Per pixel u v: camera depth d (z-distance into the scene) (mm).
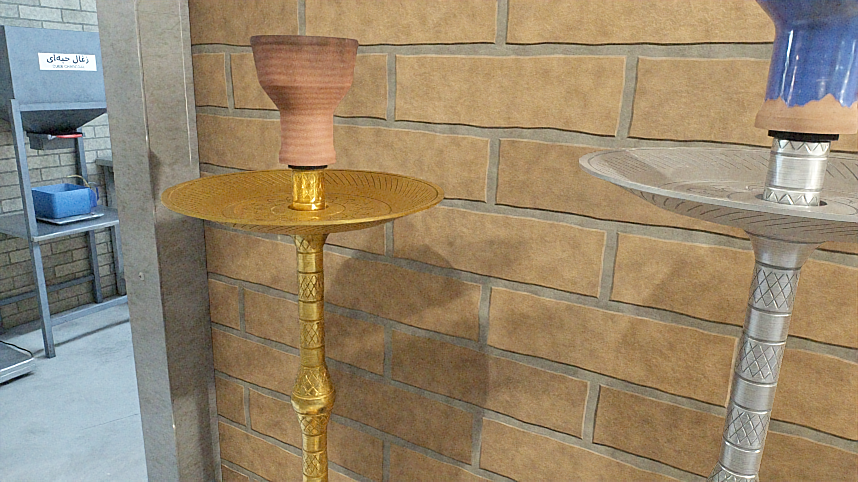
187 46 676
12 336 3044
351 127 593
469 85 520
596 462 536
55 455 2121
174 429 745
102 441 2209
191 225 720
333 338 667
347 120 594
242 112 663
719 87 424
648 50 442
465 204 547
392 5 541
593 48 461
